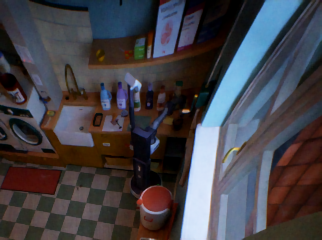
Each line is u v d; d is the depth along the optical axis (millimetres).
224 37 1788
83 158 3052
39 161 3428
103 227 2900
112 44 2077
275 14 1098
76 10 2066
